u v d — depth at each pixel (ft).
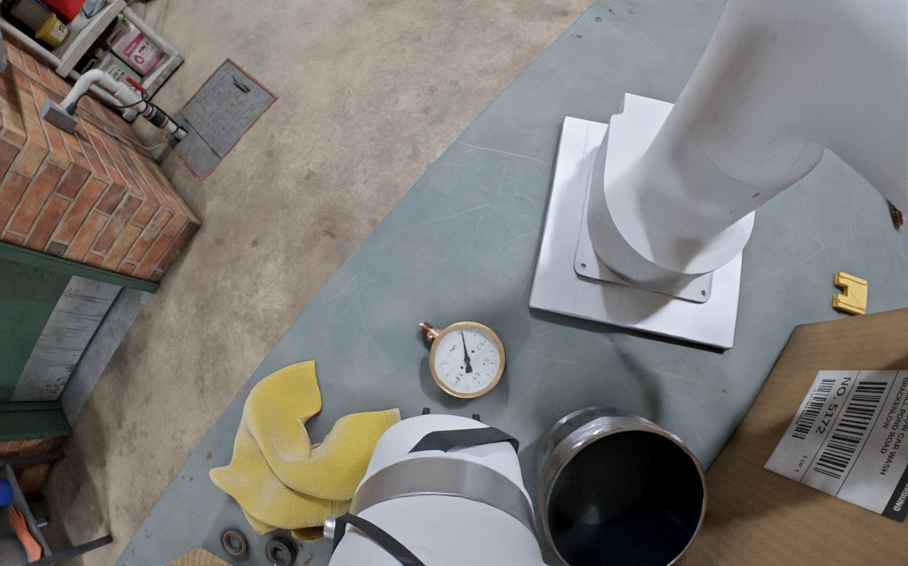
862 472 0.488
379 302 1.212
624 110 0.931
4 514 3.213
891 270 0.990
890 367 0.562
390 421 1.020
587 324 1.118
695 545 0.790
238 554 1.092
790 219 1.085
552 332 1.128
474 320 1.164
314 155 4.633
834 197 1.073
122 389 4.409
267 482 1.070
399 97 4.637
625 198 0.885
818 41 0.288
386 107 4.632
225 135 4.940
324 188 4.517
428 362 1.157
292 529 0.932
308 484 0.896
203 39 5.509
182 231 4.463
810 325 0.941
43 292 3.524
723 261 0.827
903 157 0.287
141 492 4.086
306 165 4.620
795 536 0.540
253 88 5.046
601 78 1.269
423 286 1.204
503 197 1.226
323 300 1.238
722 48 0.417
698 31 1.263
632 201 0.874
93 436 4.346
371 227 4.333
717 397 1.021
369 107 4.667
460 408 1.119
